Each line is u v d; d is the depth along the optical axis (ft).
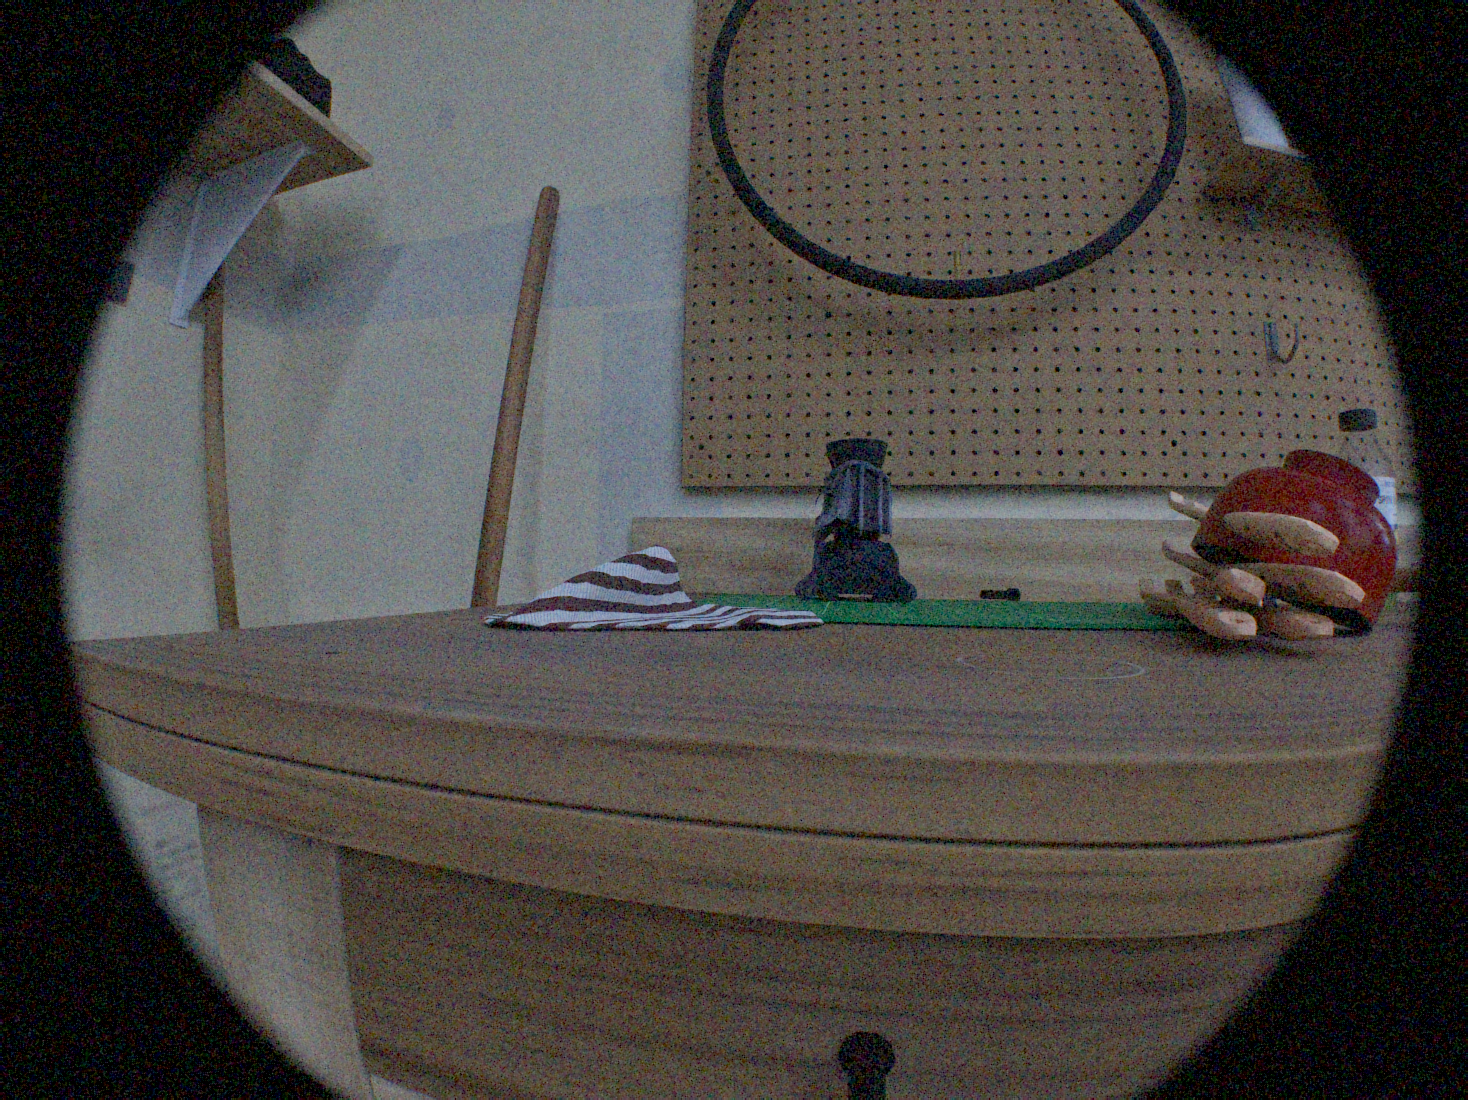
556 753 0.417
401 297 2.949
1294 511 0.951
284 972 0.612
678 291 2.669
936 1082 0.472
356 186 3.059
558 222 2.799
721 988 0.511
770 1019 0.502
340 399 2.993
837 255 2.466
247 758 0.472
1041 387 2.295
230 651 0.641
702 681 0.585
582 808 0.418
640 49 2.774
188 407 2.552
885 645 0.896
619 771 0.408
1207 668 0.665
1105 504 2.307
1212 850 0.338
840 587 1.868
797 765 0.386
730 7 2.612
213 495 2.449
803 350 2.474
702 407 2.543
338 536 2.954
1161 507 2.265
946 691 0.555
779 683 0.582
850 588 1.861
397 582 2.873
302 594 2.985
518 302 2.604
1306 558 0.923
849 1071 0.460
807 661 0.725
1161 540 2.204
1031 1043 0.460
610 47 2.806
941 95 2.412
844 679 0.610
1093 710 0.471
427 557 2.846
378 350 2.961
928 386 2.376
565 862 0.412
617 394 2.700
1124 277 2.249
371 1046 0.578
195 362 2.570
